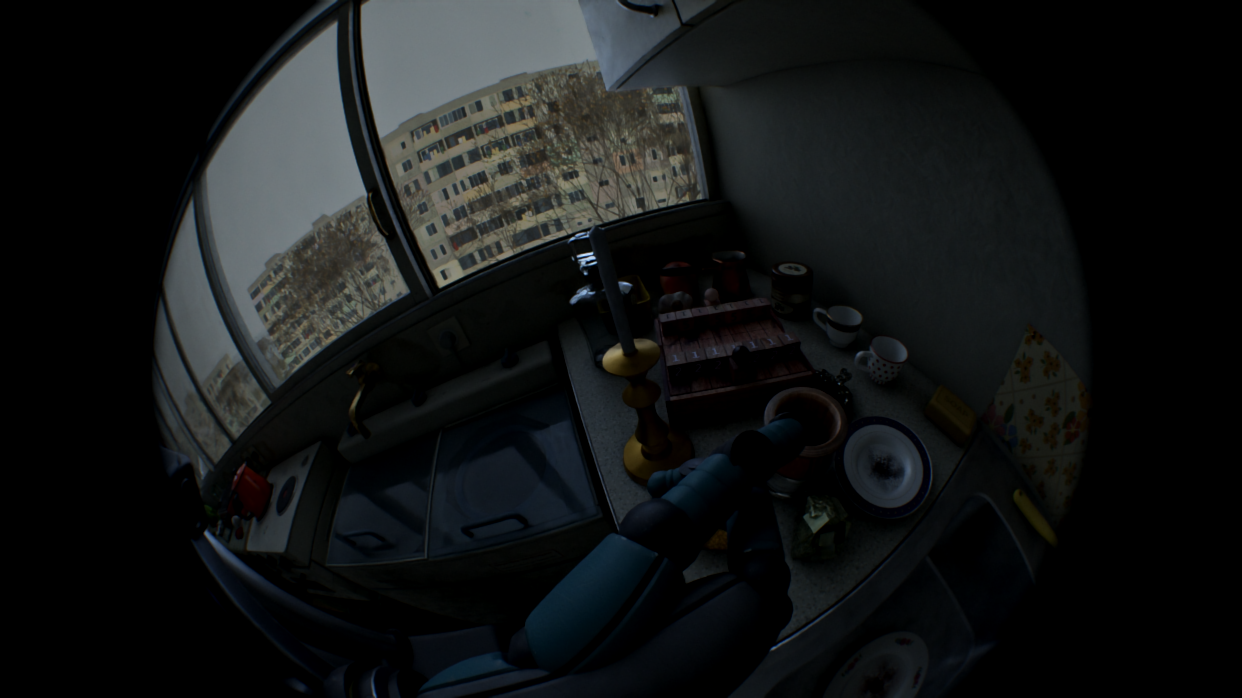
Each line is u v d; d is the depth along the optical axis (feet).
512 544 1.190
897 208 0.847
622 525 0.188
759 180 1.704
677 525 0.173
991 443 0.543
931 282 0.823
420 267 1.825
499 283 1.984
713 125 1.787
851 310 1.294
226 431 1.286
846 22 0.237
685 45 0.697
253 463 1.565
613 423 1.339
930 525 0.525
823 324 1.406
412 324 1.892
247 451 1.479
